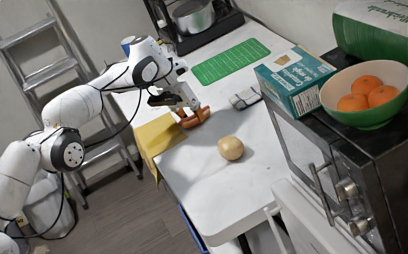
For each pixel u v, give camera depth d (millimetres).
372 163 1191
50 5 3327
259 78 1521
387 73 1316
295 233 1679
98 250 3218
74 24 3505
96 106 1940
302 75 1416
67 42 3526
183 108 2456
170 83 2182
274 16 2785
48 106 1873
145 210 3354
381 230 1257
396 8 1371
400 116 1268
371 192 1215
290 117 1443
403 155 1208
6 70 3471
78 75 3519
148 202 3405
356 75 1345
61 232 3403
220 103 2380
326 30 2332
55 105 1869
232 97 2334
